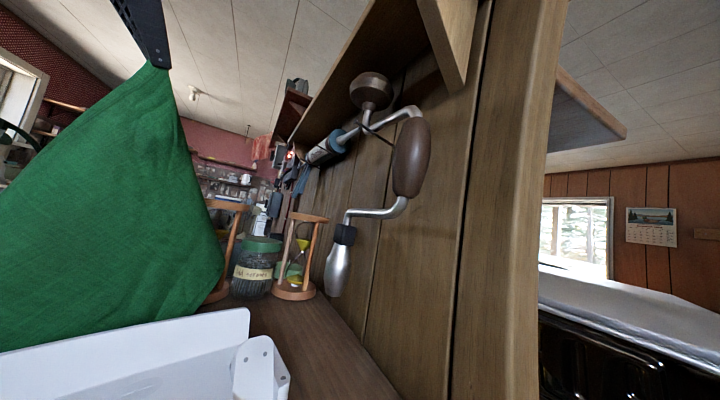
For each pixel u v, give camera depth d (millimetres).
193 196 276
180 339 190
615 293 596
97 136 224
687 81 1335
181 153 267
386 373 250
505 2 215
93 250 213
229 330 209
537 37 182
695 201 2082
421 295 226
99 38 1834
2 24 1776
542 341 635
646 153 2120
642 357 533
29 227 193
